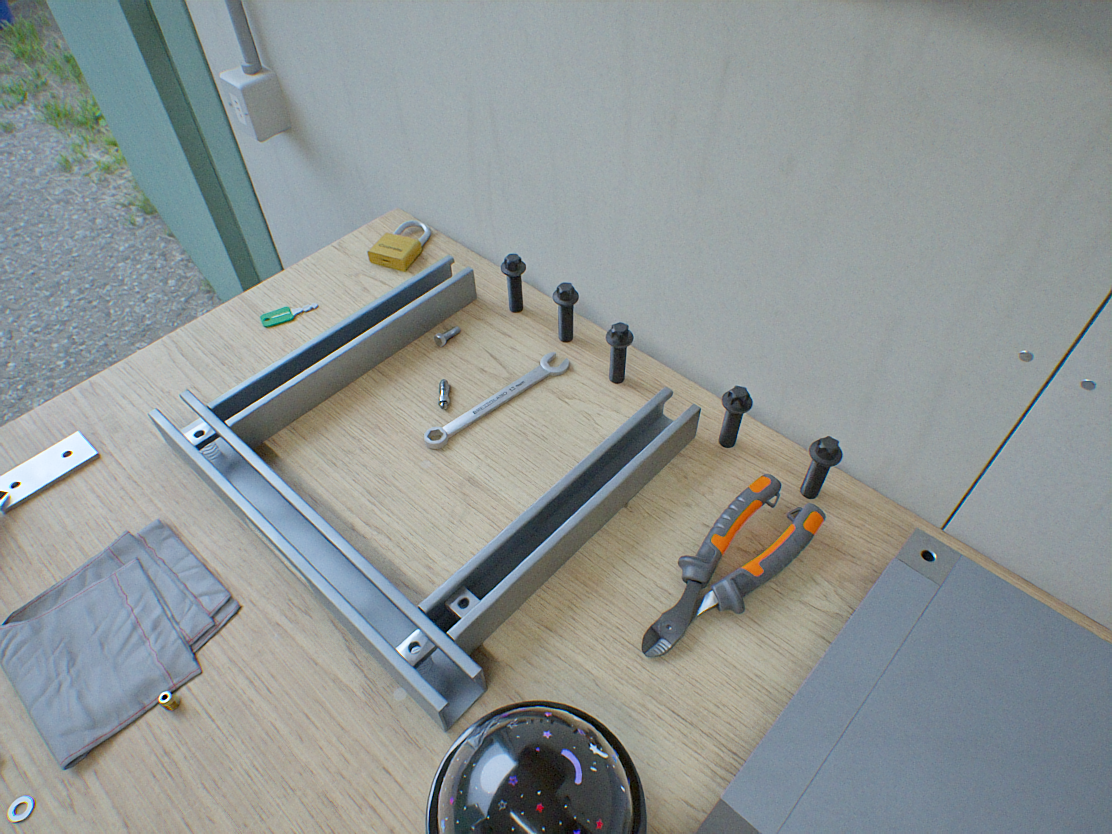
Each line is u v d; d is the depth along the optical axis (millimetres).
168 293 2105
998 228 471
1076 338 478
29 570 626
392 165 933
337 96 929
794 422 702
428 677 558
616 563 620
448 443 706
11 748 533
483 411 724
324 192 1112
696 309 704
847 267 564
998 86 426
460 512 655
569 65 638
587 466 634
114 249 2243
